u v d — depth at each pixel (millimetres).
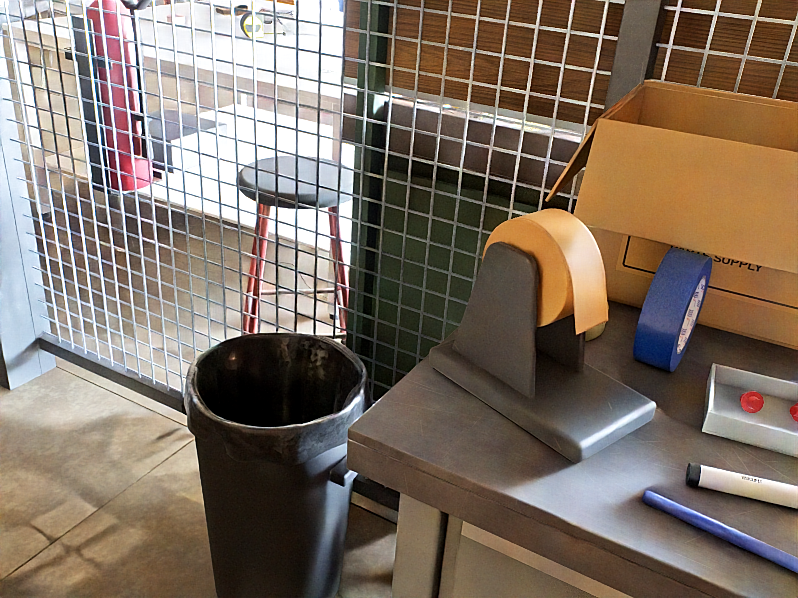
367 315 1613
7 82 1927
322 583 1564
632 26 1124
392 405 715
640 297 910
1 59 1898
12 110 1960
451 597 786
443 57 1422
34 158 3120
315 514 1443
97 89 1797
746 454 687
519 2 1317
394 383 1642
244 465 1354
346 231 2745
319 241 2656
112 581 1646
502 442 678
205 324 2580
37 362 2250
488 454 663
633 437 697
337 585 1642
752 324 864
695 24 1198
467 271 1585
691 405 747
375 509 1879
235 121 1585
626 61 1146
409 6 1309
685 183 818
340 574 1648
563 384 720
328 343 1569
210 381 1497
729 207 803
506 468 648
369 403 1467
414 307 1687
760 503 632
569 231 664
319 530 1473
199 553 1726
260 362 1595
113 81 1804
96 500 1847
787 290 833
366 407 1453
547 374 733
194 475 1942
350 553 1753
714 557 577
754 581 560
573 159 887
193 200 2903
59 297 2674
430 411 711
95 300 2672
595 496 626
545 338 759
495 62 1377
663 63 1241
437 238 1591
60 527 1768
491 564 715
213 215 2806
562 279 651
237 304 2712
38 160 3137
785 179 781
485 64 1387
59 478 1904
